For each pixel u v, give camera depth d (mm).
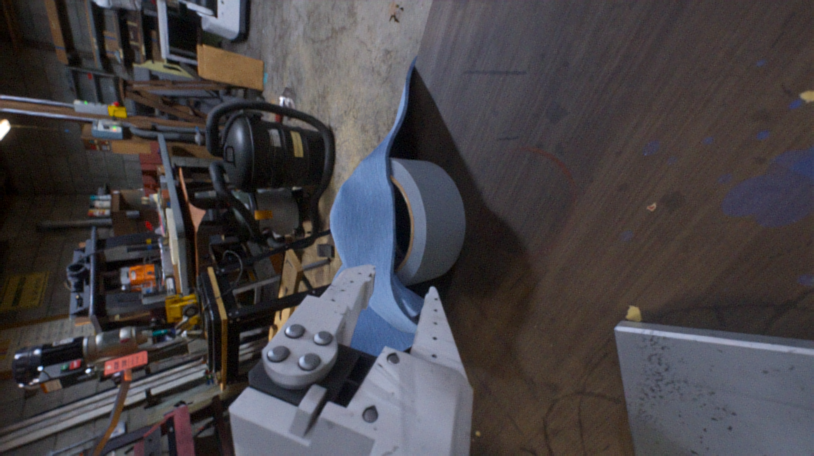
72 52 3712
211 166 1853
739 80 118
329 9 1890
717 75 122
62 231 3880
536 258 188
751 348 113
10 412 2244
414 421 78
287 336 94
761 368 112
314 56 2109
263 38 2912
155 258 2084
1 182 3879
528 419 202
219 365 1439
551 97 172
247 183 1801
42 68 3748
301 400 83
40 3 3482
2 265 3060
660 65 135
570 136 166
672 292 139
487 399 228
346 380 91
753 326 121
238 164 1720
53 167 4279
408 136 269
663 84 135
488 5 197
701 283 131
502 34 192
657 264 142
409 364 95
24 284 3120
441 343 116
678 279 137
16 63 3609
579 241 168
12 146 3944
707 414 124
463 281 235
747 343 114
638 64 141
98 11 3766
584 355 171
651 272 144
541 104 177
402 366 94
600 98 154
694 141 129
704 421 125
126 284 1706
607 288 159
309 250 2501
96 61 3752
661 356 134
